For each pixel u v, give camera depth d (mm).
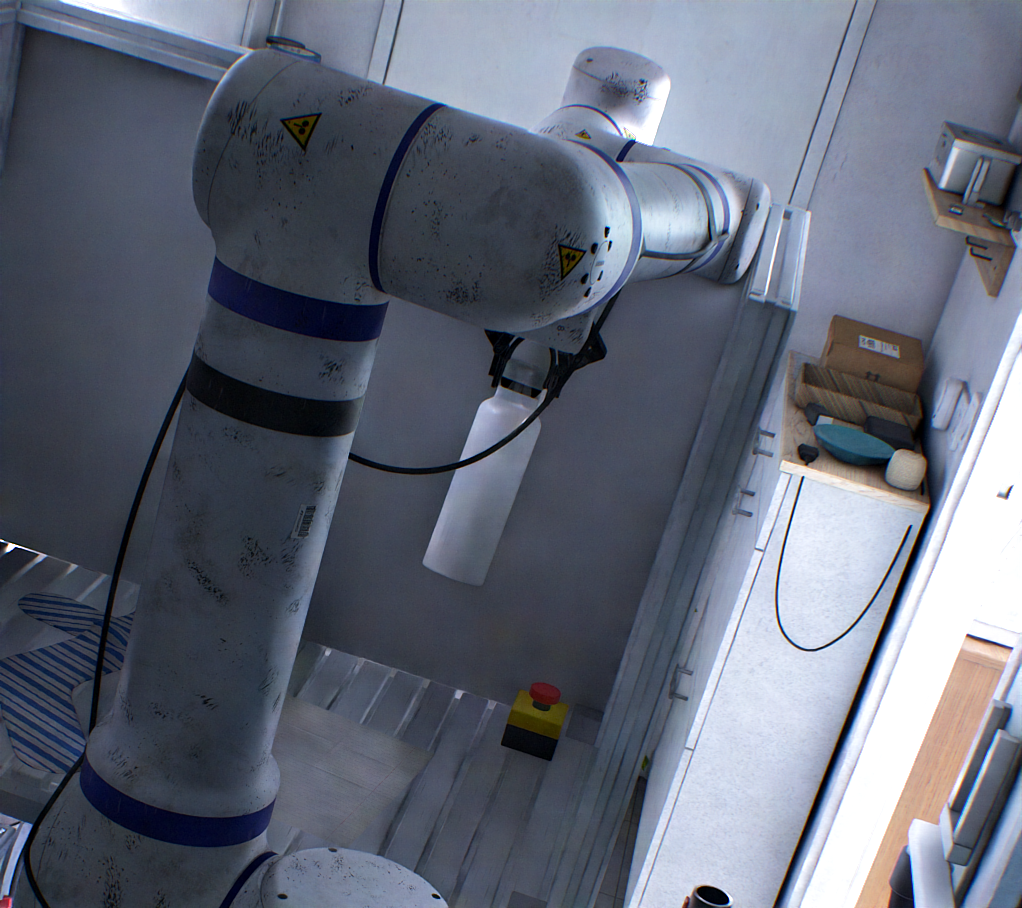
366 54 3871
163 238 2490
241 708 1499
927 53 3649
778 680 3295
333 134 1325
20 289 2560
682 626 1924
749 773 3369
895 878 2256
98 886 1553
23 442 2641
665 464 2448
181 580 1460
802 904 3310
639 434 2441
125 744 1527
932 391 3600
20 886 1584
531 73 3817
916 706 3151
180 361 2546
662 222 1545
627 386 2423
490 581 2559
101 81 2434
